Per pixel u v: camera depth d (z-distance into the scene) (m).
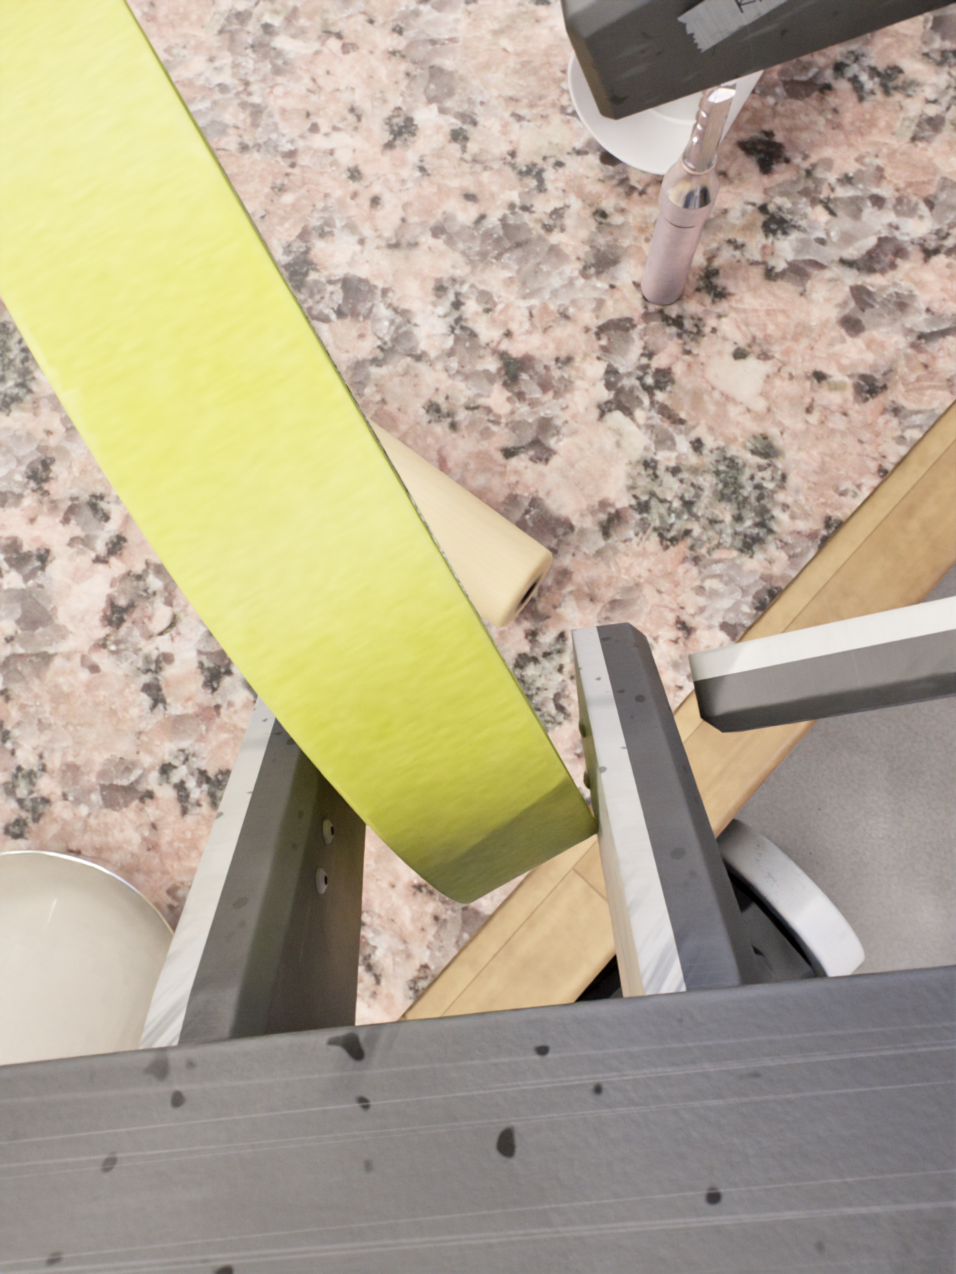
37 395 0.286
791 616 0.267
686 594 0.268
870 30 0.121
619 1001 0.056
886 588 0.268
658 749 0.092
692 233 0.252
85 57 0.074
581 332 0.285
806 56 0.302
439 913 0.253
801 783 1.161
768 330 0.283
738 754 0.260
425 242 0.293
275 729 0.104
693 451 0.277
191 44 0.309
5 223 0.071
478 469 0.277
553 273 0.289
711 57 0.121
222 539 0.072
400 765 0.084
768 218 0.291
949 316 0.283
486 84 0.303
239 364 0.070
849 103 0.298
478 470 0.277
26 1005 0.241
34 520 0.278
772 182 0.293
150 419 0.070
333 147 0.300
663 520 0.273
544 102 0.301
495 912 0.254
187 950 0.077
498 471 0.277
